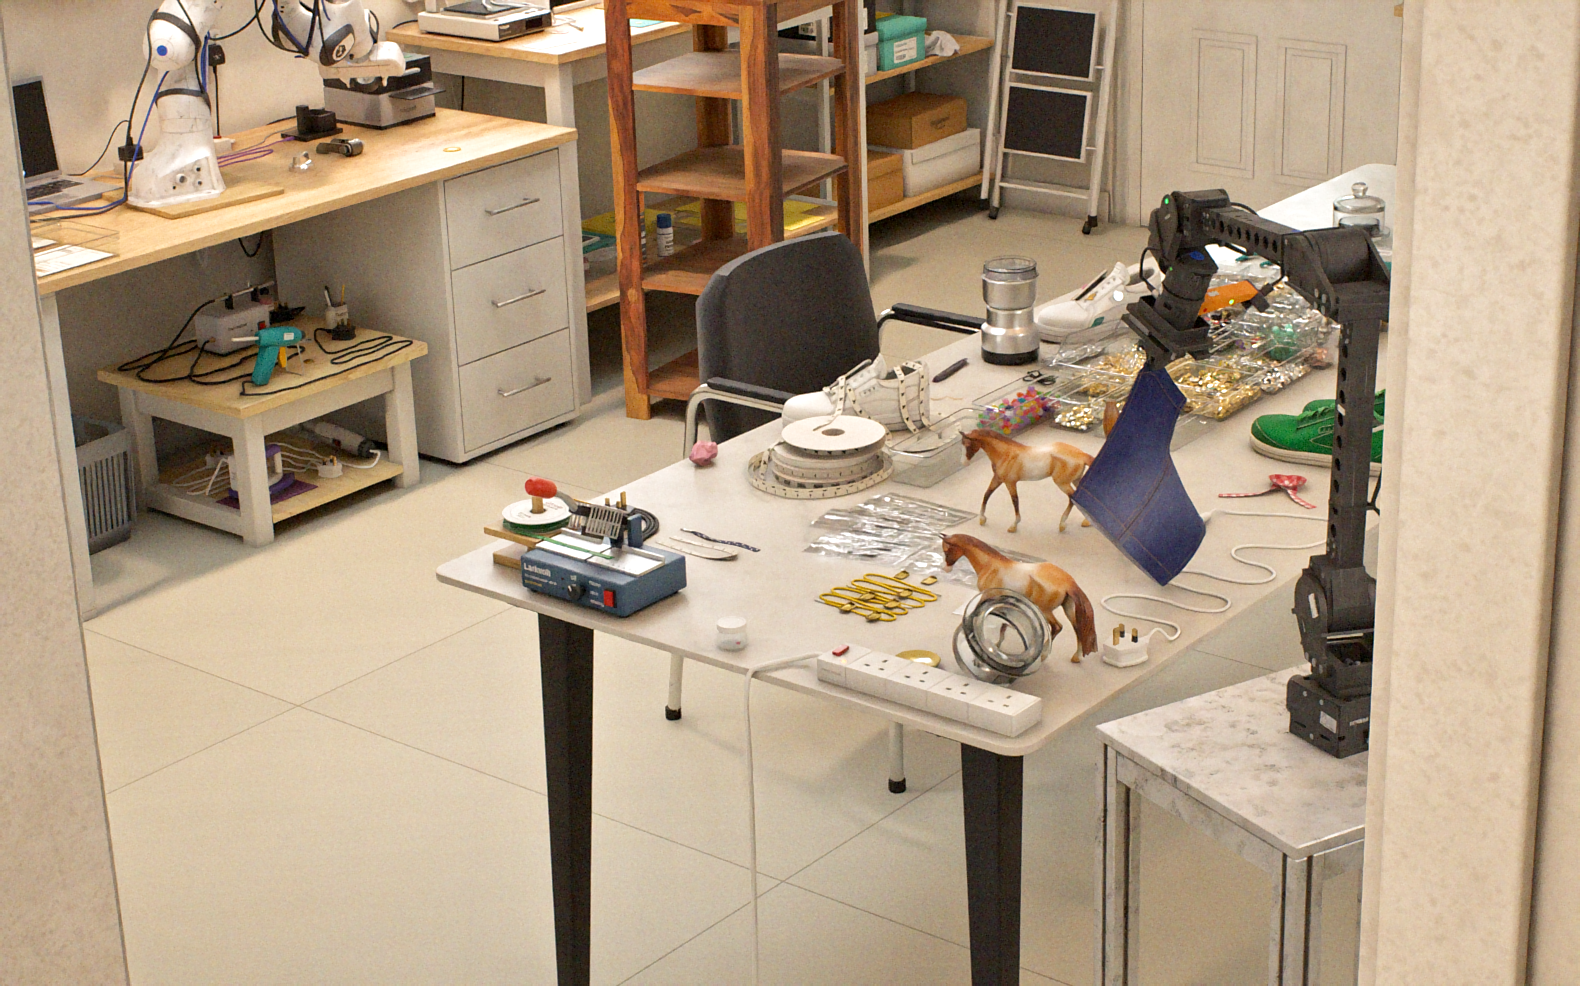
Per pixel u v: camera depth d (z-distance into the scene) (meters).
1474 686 1.043
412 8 6.966
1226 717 3.202
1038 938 4.292
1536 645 1.022
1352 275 3.026
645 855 4.598
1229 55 7.910
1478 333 0.998
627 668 5.329
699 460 4.145
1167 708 3.231
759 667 3.428
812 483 4.034
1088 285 4.705
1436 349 1.011
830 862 4.552
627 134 6.492
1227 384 4.387
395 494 6.303
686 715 5.116
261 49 6.606
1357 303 2.963
